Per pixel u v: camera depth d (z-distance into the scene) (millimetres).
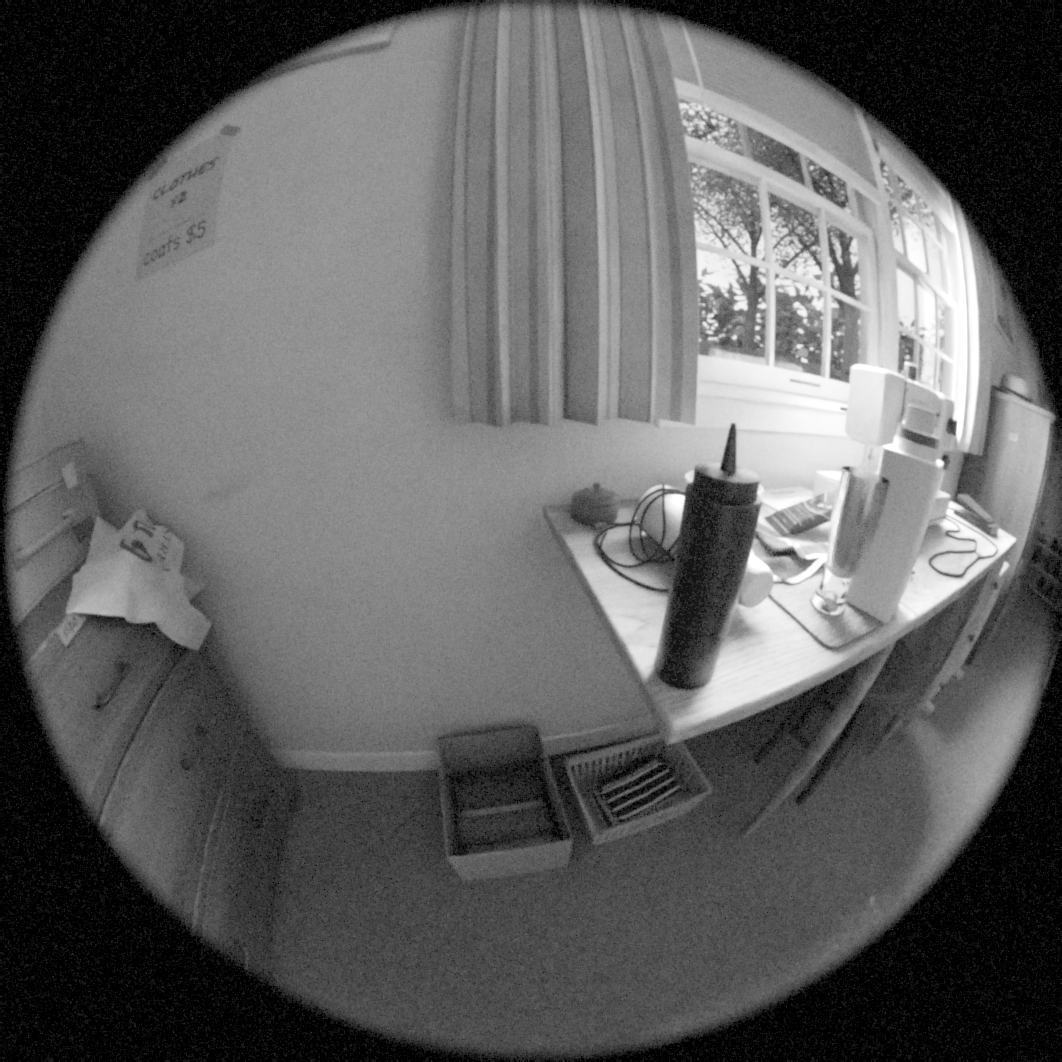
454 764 890
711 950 412
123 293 327
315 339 497
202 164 269
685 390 558
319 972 324
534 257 444
